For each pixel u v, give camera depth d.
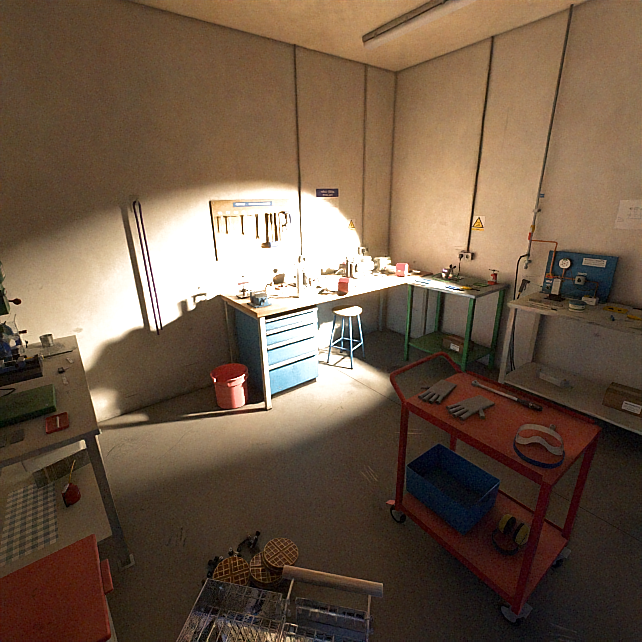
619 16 2.380
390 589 1.630
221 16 2.580
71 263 2.530
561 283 2.805
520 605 1.383
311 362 3.315
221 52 2.764
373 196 4.102
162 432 2.768
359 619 0.692
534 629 1.469
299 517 2.007
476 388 1.772
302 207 3.565
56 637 0.931
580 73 2.606
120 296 2.775
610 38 2.438
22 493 1.934
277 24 2.718
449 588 1.629
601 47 2.484
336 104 3.497
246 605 0.751
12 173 2.227
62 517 1.782
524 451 1.334
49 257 2.446
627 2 2.336
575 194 2.790
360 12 2.568
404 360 3.869
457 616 1.520
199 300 3.168
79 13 2.224
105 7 2.290
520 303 2.773
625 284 2.663
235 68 2.854
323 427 2.784
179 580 1.689
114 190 2.573
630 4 2.327
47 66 2.198
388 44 3.125
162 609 1.571
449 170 3.593
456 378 1.872
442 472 2.063
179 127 2.722
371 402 3.106
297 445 2.589
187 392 3.327
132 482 2.283
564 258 2.874
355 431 2.728
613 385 2.643
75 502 1.863
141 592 1.641
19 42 2.101
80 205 2.476
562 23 2.626
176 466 2.412
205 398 3.226
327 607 0.700
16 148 2.209
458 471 1.984
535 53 2.799
